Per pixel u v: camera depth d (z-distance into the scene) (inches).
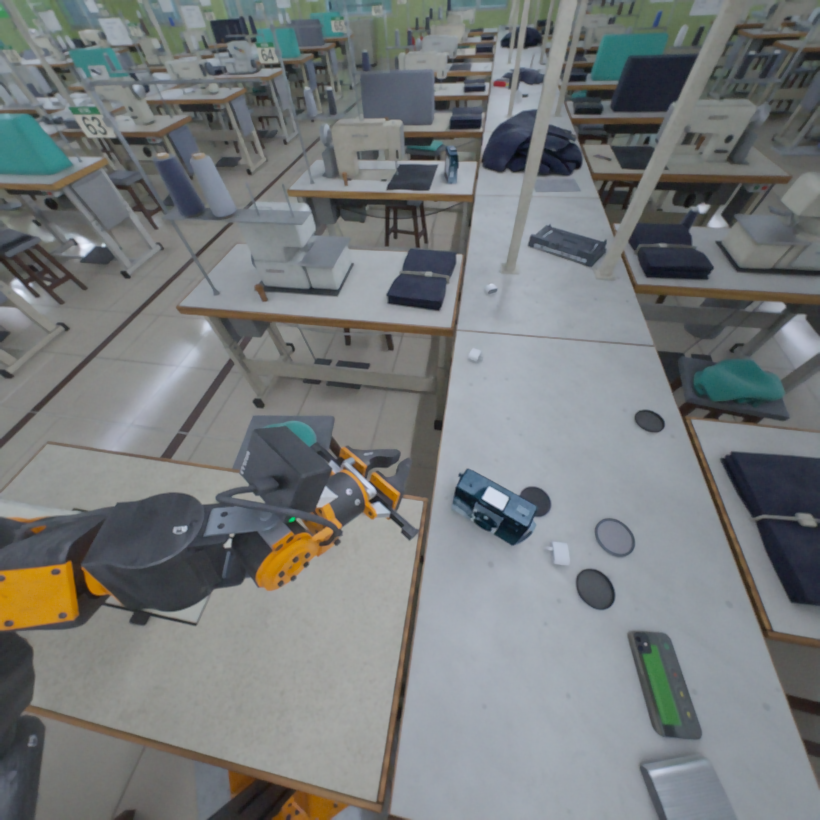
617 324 47.26
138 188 152.84
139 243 130.13
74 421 78.25
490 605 27.41
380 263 59.53
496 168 81.64
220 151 194.30
